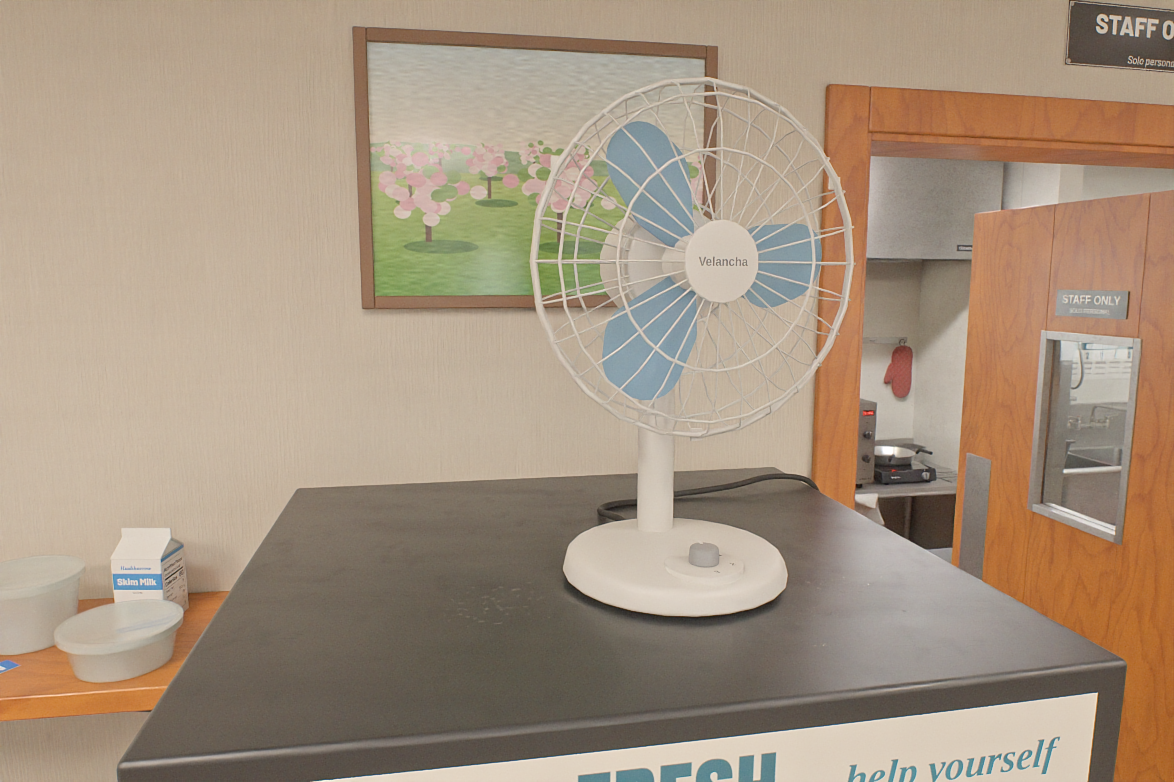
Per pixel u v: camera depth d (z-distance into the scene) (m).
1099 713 0.521
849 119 1.057
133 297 0.940
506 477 1.053
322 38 0.938
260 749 0.424
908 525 4.546
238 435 0.984
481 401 1.033
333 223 0.970
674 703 0.471
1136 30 1.130
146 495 0.973
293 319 0.977
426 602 0.620
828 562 0.708
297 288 0.972
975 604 0.614
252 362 0.975
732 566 0.617
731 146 1.047
